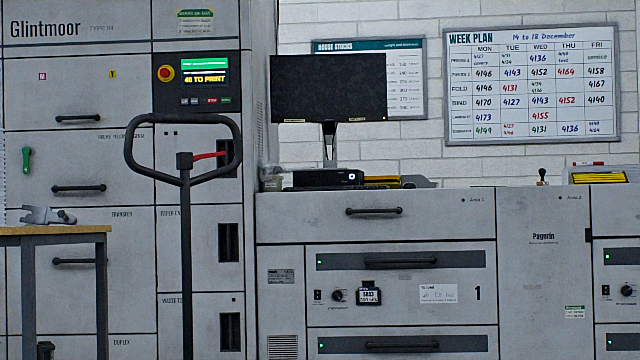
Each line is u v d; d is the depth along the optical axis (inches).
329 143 237.13
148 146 220.91
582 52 293.10
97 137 221.90
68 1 223.11
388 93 297.55
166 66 220.90
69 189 220.05
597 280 212.84
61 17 223.16
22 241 137.86
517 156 294.38
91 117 220.23
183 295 167.39
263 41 234.06
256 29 226.83
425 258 213.96
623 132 291.90
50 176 222.60
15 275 222.78
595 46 292.83
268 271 218.67
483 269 214.88
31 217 161.17
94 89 222.19
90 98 222.22
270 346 219.20
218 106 219.80
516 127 294.22
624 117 291.93
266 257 218.81
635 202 212.30
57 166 222.52
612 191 212.75
